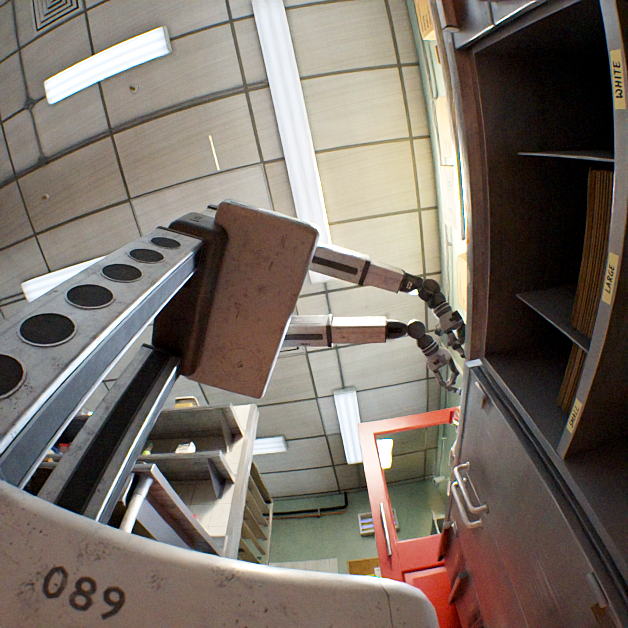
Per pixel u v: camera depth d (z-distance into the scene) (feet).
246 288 2.973
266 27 6.524
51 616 0.323
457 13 1.477
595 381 1.304
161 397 2.481
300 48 6.971
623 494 1.223
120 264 1.681
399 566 4.764
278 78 7.122
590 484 1.364
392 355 10.912
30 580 0.356
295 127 7.677
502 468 2.211
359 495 14.115
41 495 1.381
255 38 6.826
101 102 7.320
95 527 0.511
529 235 2.172
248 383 3.438
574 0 0.758
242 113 7.698
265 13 6.354
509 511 2.080
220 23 6.593
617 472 1.349
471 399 2.793
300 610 0.494
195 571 0.506
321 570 11.101
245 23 6.632
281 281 2.947
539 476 1.675
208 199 8.678
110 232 8.988
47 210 8.575
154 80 7.180
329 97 7.544
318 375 11.233
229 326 3.141
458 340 3.113
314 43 6.913
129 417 2.136
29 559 0.386
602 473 1.388
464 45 1.592
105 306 1.303
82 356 1.029
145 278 1.643
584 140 1.835
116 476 1.711
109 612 0.376
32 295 9.576
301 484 13.980
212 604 0.459
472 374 2.722
